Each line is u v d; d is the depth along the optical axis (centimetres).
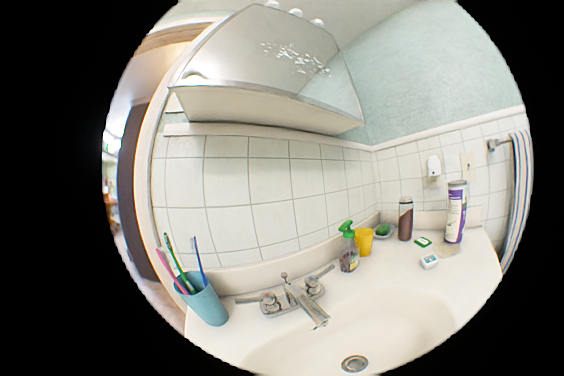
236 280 15.3
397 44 35.0
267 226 25.2
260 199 25.5
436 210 31.3
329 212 36.9
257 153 26.7
